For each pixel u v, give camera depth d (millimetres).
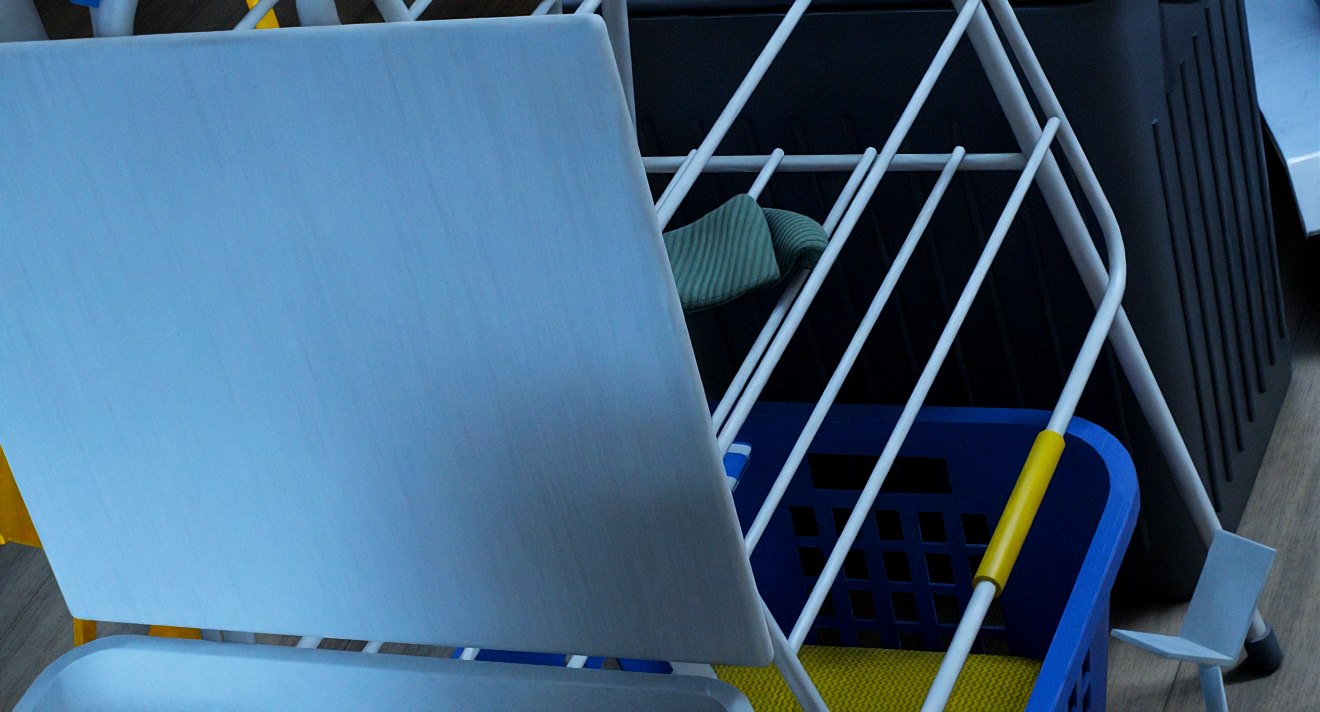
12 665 2585
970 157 1979
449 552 1479
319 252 1398
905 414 1672
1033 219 2058
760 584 2222
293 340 1438
